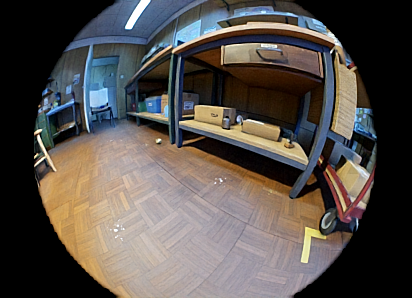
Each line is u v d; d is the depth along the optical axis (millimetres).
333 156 293
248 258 170
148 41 1676
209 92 1212
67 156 430
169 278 107
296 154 347
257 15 286
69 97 712
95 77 2076
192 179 517
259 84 615
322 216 181
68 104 617
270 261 138
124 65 1698
